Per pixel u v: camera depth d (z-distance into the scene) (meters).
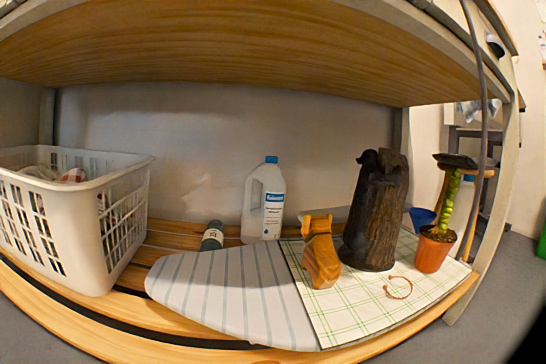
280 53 0.354
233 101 0.692
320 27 0.236
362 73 0.386
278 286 0.277
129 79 0.581
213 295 0.250
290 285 0.279
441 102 0.431
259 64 0.430
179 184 0.700
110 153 0.560
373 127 0.729
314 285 0.259
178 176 0.698
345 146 0.724
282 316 0.209
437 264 0.206
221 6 0.211
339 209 0.565
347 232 0.345
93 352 0.125
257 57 0.387
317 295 0.246
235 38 0.304
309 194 0.726
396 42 0.217
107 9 0.187
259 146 0.705
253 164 0.710
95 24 0.217
